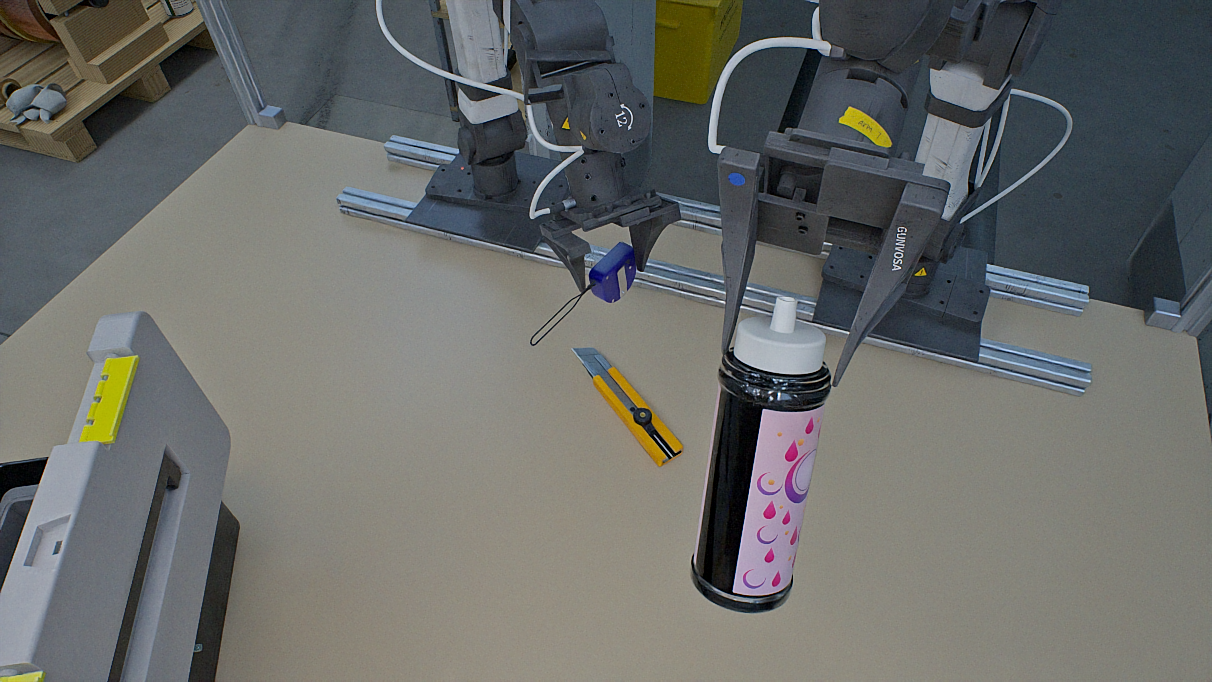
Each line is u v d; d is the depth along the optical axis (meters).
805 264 1.085
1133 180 2.382
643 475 0.873
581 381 0.960
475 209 1.116
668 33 2.528
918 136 2.545
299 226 1.154
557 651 0.751
